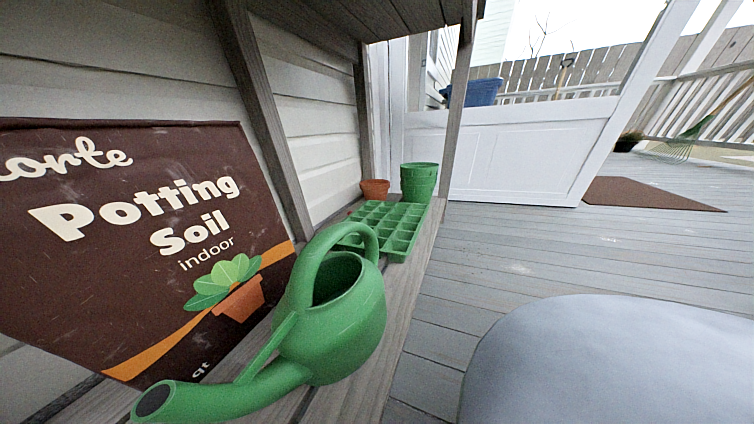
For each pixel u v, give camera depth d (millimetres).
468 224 901
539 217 925
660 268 583
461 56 579
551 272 594
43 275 142
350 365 244
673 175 1402
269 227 324
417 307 506
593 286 536
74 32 221
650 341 132
